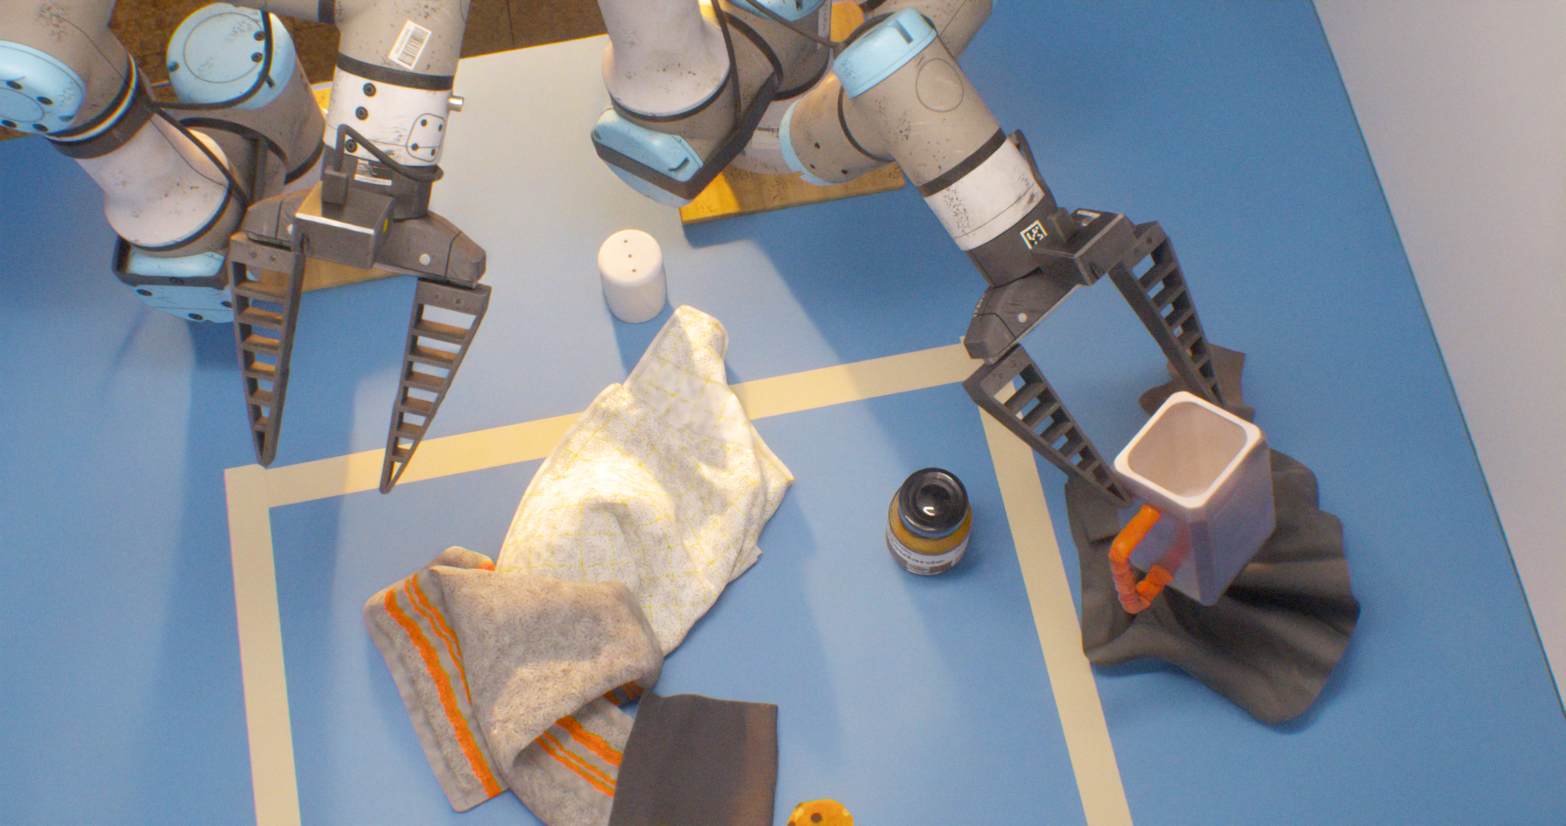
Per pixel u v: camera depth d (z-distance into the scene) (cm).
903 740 130.5
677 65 122.0
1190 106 150.2
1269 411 139.8
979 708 131.3
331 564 136.0
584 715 128.7
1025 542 136.0
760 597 134.7
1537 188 121.4
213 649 133.6
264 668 133.0
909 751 130.2
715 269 145.0
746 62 129.4
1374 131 146.3
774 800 129.0
